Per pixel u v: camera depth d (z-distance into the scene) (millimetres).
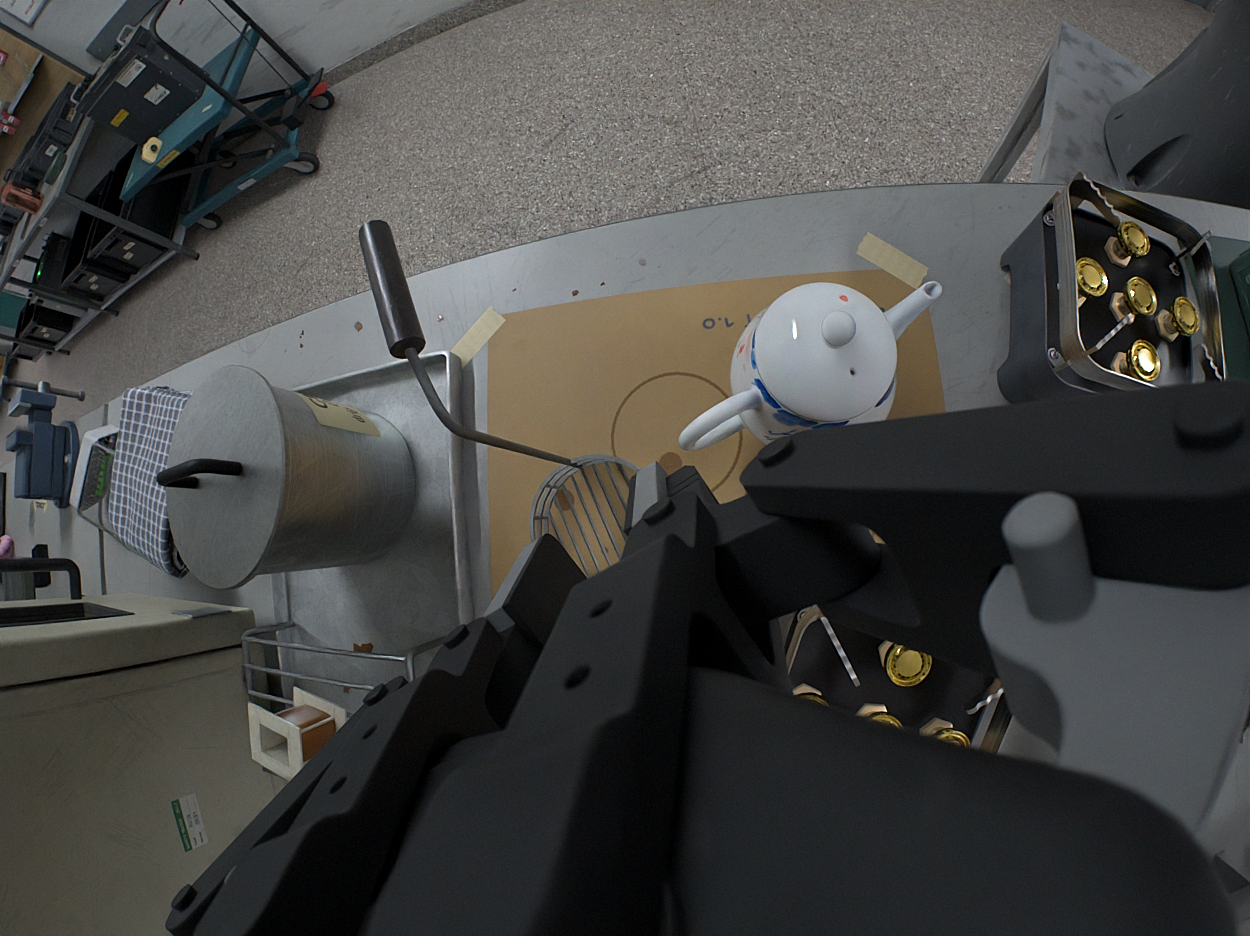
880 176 1122
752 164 1218
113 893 171
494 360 349
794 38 1209
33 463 489
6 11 540
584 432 326
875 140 1129
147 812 227
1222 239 189
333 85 1745
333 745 70
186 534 252
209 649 323
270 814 57
